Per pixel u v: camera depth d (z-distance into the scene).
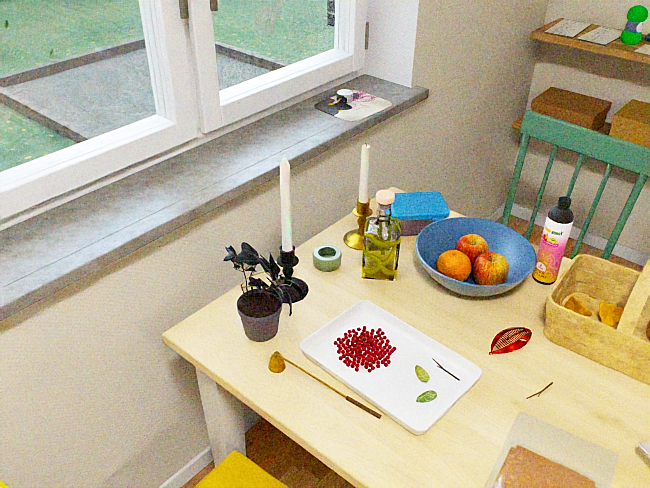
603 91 2.480
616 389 1.148
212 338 1.251
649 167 1.677
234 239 1.571
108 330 1.366
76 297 1.265
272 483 1.306
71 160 1.329
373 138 1.882
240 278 1.652
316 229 1.839
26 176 1.273
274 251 1.722
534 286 1.391
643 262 2.671
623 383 1.160
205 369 1.195
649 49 2.146
